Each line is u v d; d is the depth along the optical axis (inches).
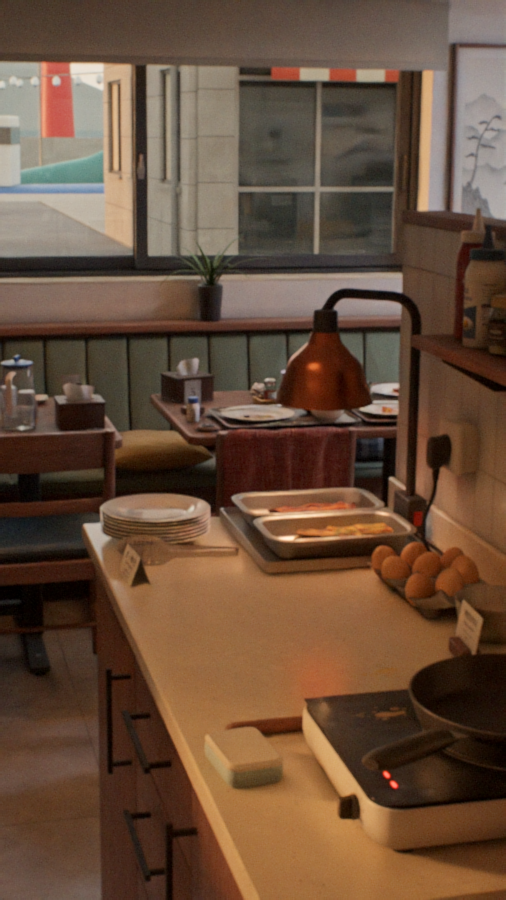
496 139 210.32
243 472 151.11
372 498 102.52
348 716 63.10
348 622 82.47
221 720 68.55
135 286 202.63
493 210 212.63
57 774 140.46
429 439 92.30
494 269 80.96
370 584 89.46
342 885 53.61
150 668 75.20
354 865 55.08
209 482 191.70
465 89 207.52
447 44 203.03
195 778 63.49
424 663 76.18
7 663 169.61
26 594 172.62
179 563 93.45
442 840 55.56
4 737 148.92
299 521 97.63
